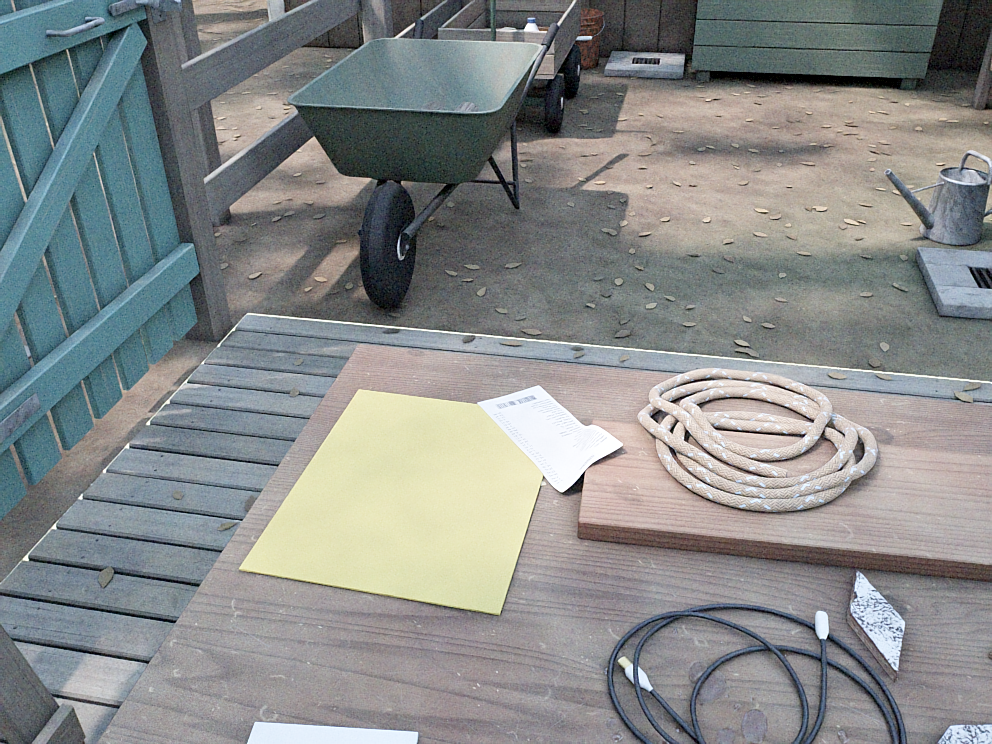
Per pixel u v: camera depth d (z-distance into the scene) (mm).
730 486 725
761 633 633
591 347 2478
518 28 4608
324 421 856
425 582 674
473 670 608
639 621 643
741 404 872
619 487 739
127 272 2156
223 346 2516
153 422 2205
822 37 4548
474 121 2451
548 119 3970
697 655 617
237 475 2023
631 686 596
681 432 785
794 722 571
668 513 711
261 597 667
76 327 1972
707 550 699
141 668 1573
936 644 623
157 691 597
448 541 712
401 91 3217
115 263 2088
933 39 4452
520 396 887
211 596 668
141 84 2118
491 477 778
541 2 4518
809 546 680
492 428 839
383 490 765
